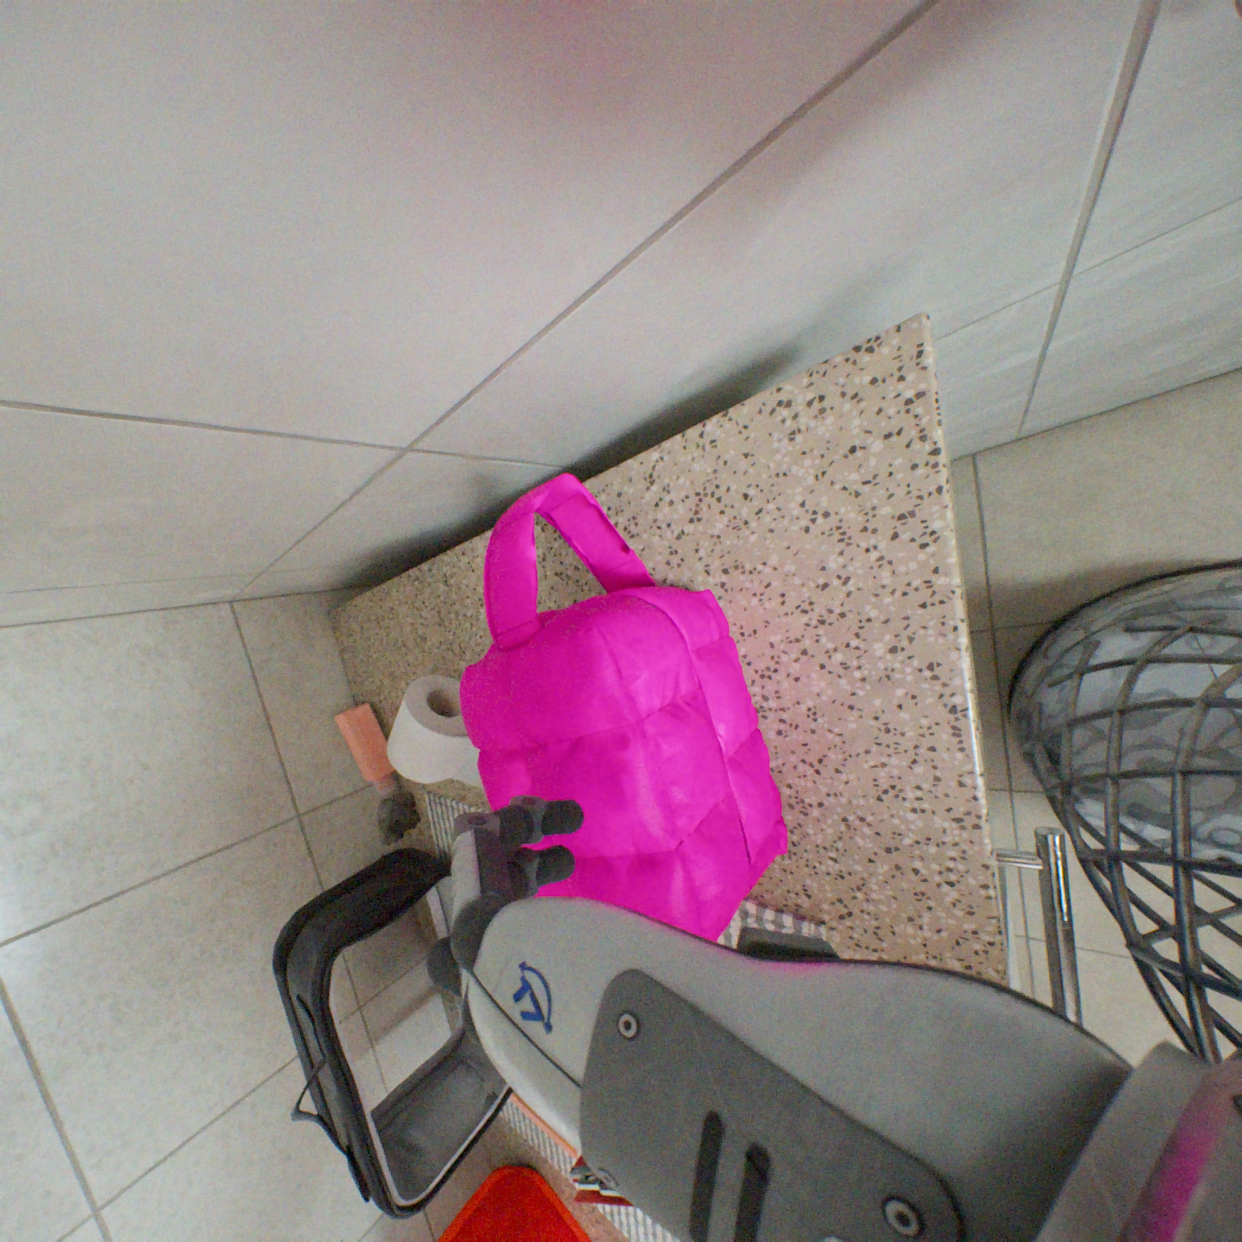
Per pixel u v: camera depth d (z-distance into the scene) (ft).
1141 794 2.132
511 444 0.927
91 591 1.197
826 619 0.756
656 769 0.600
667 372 0.789
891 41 0.354
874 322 0.794
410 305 0.499
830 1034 0.186
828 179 0.469
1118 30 0.390
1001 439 2.371
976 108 0.430
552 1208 1.837
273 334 0.492
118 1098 1.397
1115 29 0.388
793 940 0.247
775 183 0.458
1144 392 2.053
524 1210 1.819
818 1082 0.179
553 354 0.655
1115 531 2.359
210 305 0.438
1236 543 2.140
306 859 1.809
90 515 0.790
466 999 0.333
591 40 0.308
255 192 0.350
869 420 0.660
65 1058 1.328
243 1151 1.600
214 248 0.385
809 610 0.769
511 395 0.738
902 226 0.567
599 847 0.630
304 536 1.179
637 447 1.130
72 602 1.250
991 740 2.872
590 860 0.658
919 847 0.751
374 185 0.366
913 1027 0.177
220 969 1.594
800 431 0.716
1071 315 0.977
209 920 1.583
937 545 0.646
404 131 0.334
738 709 0.731
